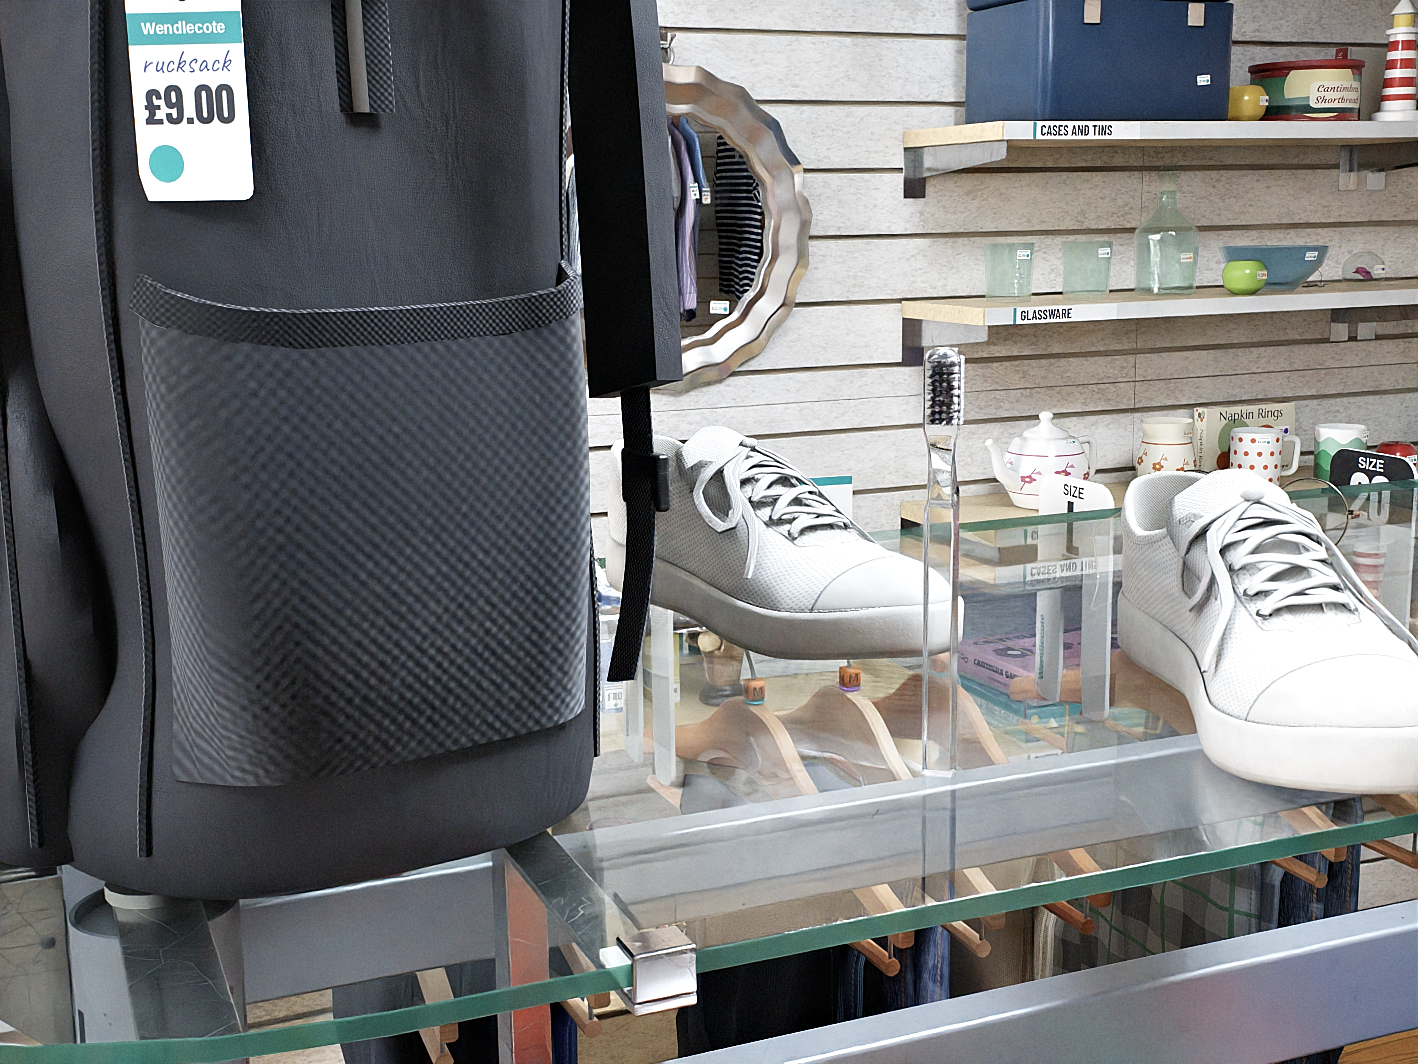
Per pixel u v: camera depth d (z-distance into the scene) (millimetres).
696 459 888
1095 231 2787
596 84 642
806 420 2625
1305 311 2967
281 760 511
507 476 537
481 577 535
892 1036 708
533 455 544
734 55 2480
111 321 498
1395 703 606
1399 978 813
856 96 2567
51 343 516
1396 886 3283
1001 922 1098
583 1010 1026
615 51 626
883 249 2628
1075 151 2733
